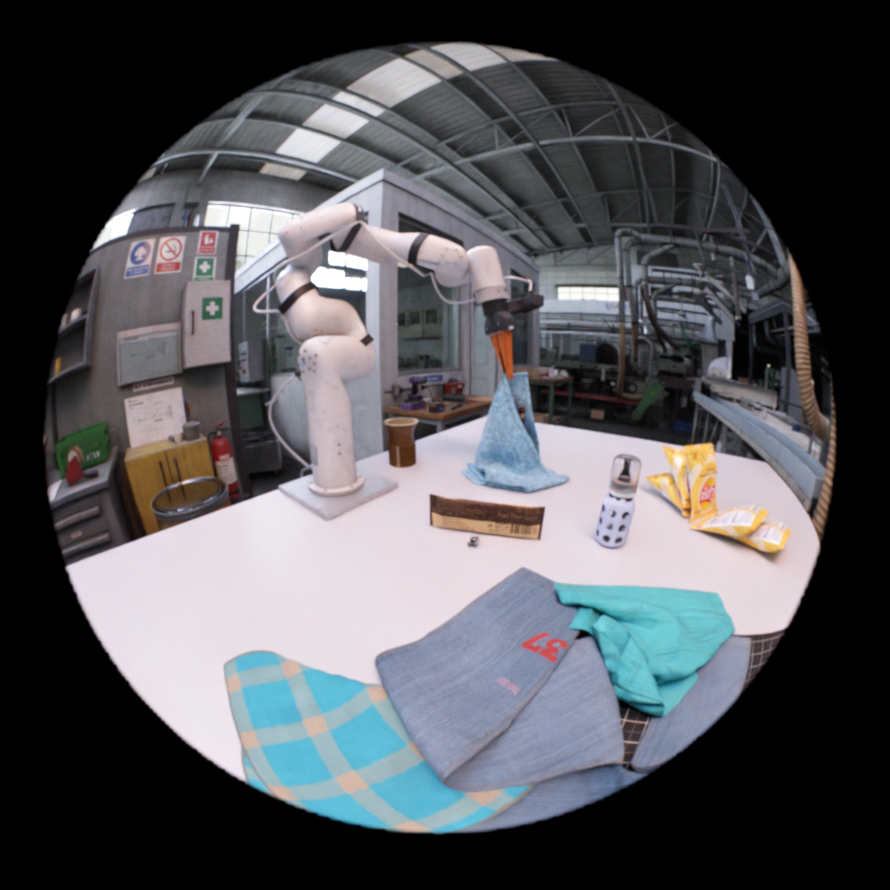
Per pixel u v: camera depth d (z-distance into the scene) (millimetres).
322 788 98
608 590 335
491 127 3910
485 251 599
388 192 1989
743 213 3364
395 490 664
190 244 1248
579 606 312
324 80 1895
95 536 608
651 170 4223
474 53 1498
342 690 209
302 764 121
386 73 2080
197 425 1366
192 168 2765
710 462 470
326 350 536
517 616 303
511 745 150
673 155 3049
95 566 242
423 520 543
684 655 175
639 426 5268
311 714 178
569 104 2615
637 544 427
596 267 10431
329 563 412
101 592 200
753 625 180
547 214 7924
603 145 3889
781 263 1616
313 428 580
